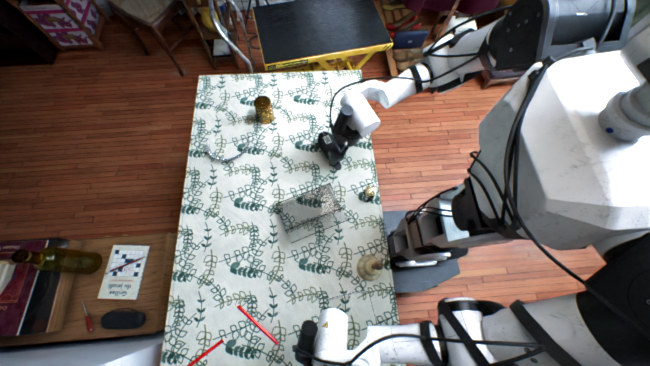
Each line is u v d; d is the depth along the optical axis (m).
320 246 0.865
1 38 1.926
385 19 2.391
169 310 0.792
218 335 0.769
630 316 0.289
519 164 0.392
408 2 1.435
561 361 0.344
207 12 1.765
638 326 0.282
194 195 0.926
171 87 2.090
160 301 1.038
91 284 1.044
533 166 0.364
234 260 0.847
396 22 2.203
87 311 1.009
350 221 0.897
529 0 0.412
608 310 0.316
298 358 0.552
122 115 1.990
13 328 0.872
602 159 0.313
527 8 0.417
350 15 1.492
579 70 0.358
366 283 0.825
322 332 0.536
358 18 1.483
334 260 0.849
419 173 1.835
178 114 1.997
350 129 0.761
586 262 1.625
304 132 1.024
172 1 1.793
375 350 0.485
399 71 2.049
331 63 2.000
